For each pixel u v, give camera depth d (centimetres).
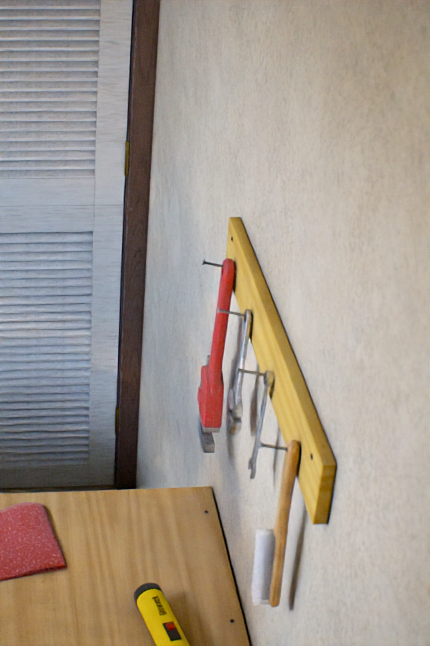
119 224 304.9
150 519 205.2
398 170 109.5
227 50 192.2
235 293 180.1
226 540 202.3
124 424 336.4
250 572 182.2
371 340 119.2
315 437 136.2
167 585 191.3
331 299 133.8
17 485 343.7
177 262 253.7
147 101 287.2
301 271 147.2
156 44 279.9
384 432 115.5
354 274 124.7
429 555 102.8
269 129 163.0
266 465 169.5
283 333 155.3
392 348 112.6
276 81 158.0
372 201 117.8
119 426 336.7
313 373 142.4
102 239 306.4
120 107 288.2
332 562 134.9
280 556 148.5
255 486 177.4
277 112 158.0
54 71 282.8
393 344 112.3
